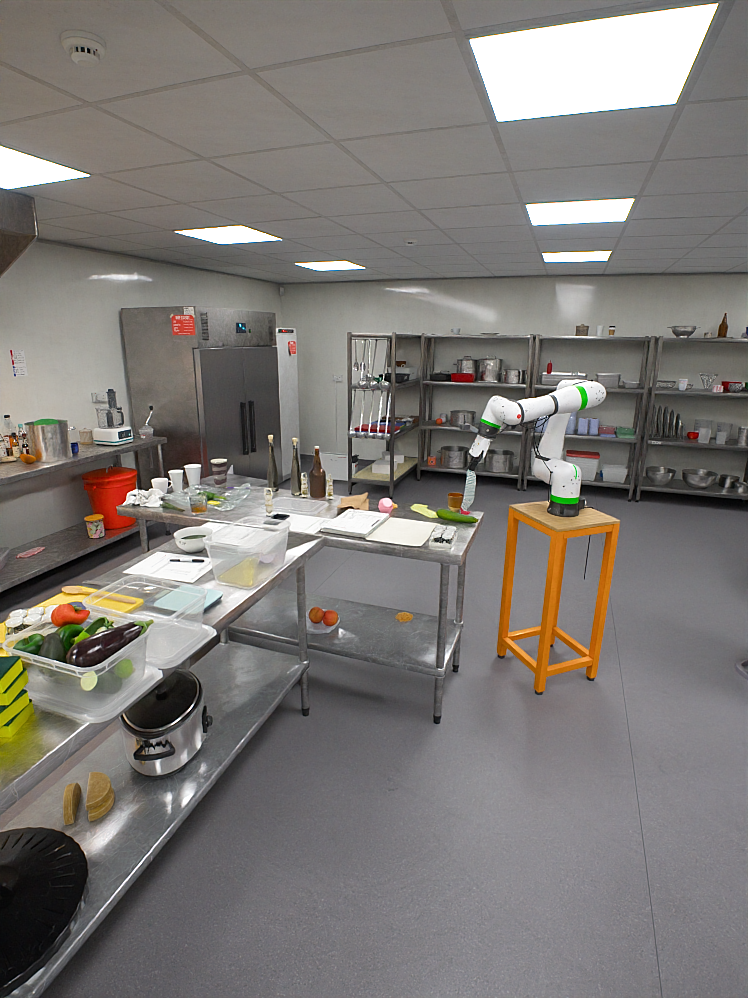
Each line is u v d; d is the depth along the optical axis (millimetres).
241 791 2096
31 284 3910
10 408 3866
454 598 3699
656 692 2703
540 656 2630
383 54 1375
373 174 2415
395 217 3287
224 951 1525
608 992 1422
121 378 4831
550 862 1807
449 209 3067
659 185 2501
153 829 1588
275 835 1907
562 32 1245
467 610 3535
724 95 1553
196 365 4553
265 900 1676
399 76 1494
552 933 1579
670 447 6144
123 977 1450
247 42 1316
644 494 6232
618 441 5818
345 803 2046
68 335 4260
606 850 1848
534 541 4753
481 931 1587
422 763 2247
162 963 1489
